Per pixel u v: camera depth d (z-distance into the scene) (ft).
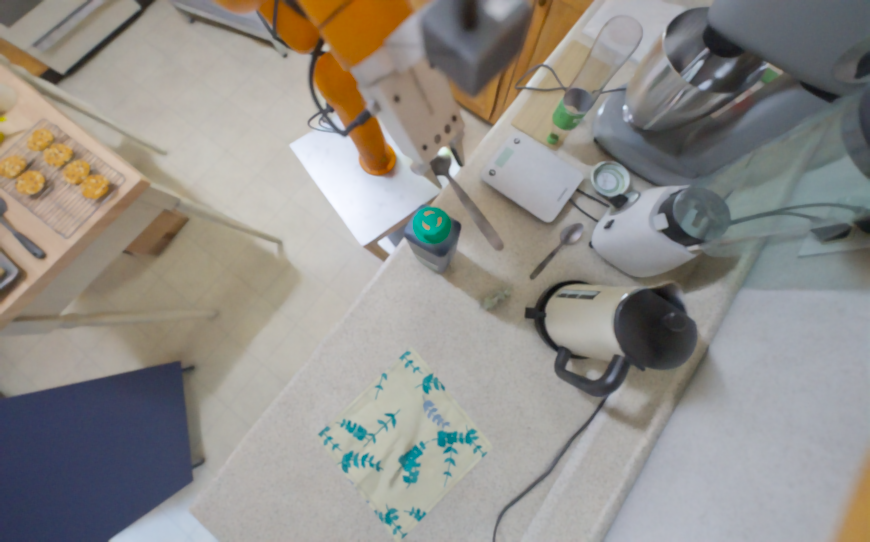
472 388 1.679
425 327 1.745
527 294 1.786
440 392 1.671
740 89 1.483
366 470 1.589
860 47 1.027
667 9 2.177
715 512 0.984
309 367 1.692
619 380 1.049
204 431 4.349
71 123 2.598
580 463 1.565
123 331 4.625
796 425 0.947
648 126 1.564
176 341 4.599
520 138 1.929
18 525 2.441
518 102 2.043
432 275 1.806
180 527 4.106
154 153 5.232
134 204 2.679
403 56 0.530
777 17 1.089
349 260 4.869
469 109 5.422
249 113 5.401
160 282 4.780
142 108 5.410
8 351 4.556
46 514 2.607
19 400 2.637
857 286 1.046
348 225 2.352
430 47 0.400
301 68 5.598
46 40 4.937
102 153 2.543
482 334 1.738
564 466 1.603
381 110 0.720
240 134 5.316
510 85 4.281
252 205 5.049
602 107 1.939
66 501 2.750
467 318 1.756
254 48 5.682
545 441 1.627
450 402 1.661
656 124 1.654
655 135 1.873
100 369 4.512
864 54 1.032
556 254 1.837
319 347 1.715
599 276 1.811
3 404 2.540
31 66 4.992
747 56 1.484
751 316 1.321
